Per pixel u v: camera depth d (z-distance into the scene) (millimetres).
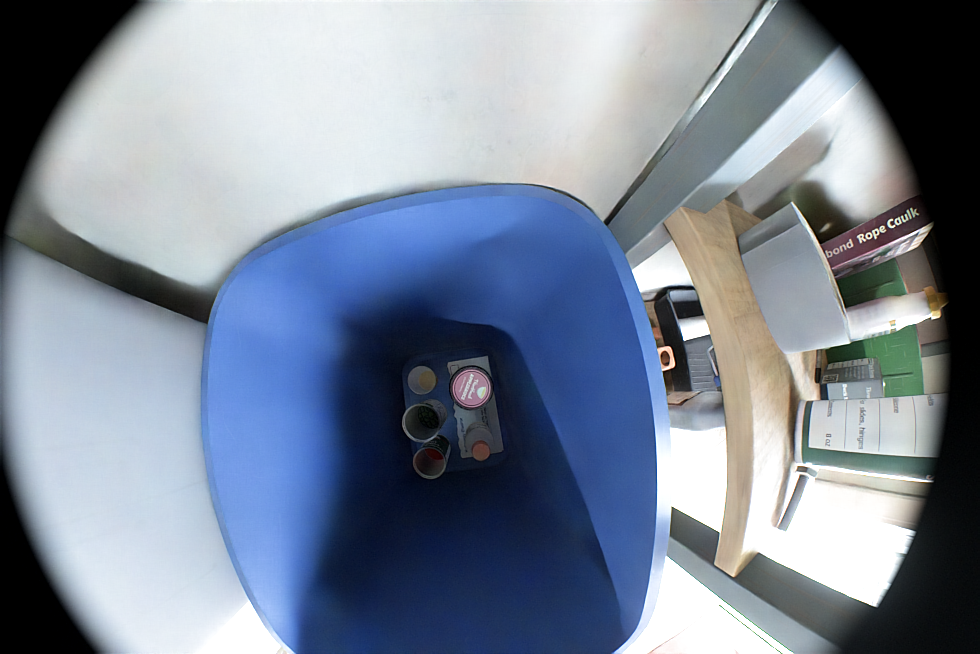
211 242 91
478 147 95
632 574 68
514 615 96
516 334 279
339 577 120
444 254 143
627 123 69
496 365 461
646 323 83
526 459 298
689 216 77
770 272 53
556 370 177
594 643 54
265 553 74
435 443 374
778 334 57
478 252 147
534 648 64
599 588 89
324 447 180
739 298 66
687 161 60
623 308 89
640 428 83
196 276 111
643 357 80
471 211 107
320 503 148
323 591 97
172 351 71
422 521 250
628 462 90
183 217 59
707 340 361
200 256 95
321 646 52
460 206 102
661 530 62
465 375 315
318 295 157
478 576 146
